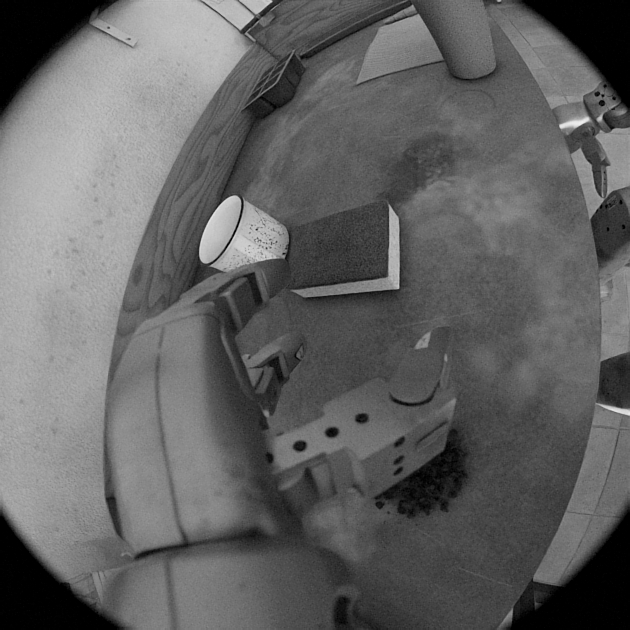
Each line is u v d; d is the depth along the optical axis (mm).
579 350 103
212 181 470
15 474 197
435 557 118
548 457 99
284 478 53
